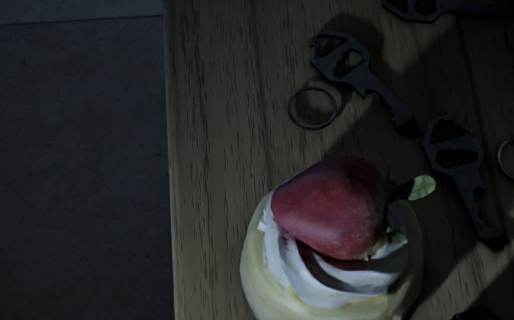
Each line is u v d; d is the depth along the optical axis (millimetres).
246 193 480
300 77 513
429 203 478
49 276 1330
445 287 457
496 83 512
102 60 1502
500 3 533
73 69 1493
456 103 506
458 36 526
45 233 1361
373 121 500
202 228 471
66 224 1367
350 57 519
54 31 1528
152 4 1554
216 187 481
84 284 1324
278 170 486
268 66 516
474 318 420
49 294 1317
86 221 1370
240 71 515
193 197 479
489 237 465
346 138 495
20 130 1441
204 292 455
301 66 516
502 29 529
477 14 530
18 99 1467
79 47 1513
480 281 458
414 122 497
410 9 530
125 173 1407
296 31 527
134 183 1399
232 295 454
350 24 530
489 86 511
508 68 516
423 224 472
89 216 1374
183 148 492
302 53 520
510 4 533
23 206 1381
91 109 1459
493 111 503
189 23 530
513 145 494
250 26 529
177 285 458
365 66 513
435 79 513
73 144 1430
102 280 1327
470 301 453
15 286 1323
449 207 477
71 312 1305
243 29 528
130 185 1398
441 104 505
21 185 1397
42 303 1311
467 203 474
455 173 482
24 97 1469
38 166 1412
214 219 473
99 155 1421
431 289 456
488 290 456
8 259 1342
